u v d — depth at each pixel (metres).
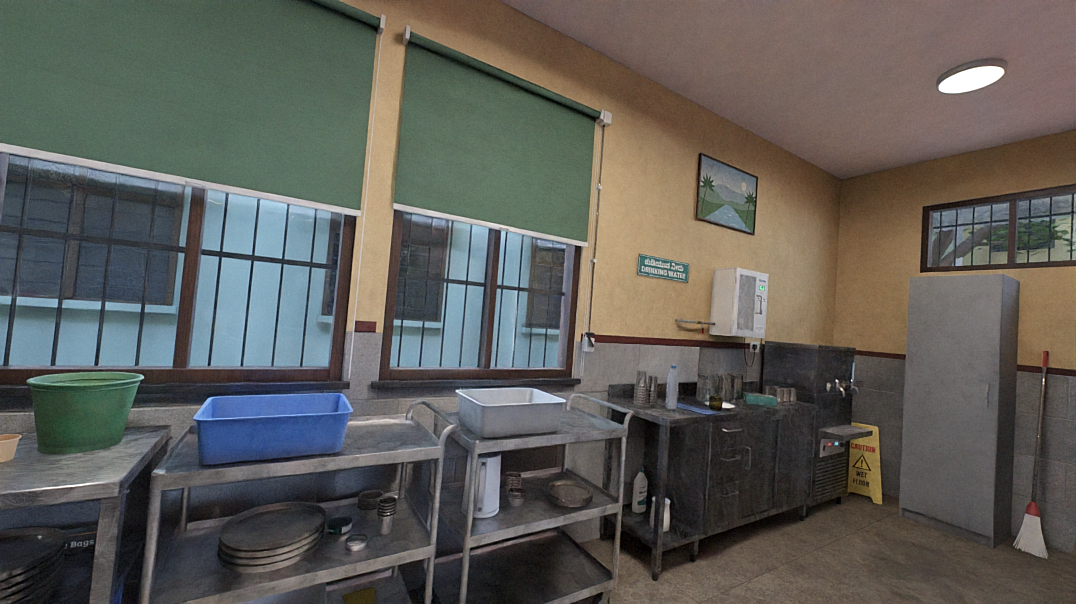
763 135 3.476
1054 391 2.998
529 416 1.775
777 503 2.830
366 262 1.879
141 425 1.483
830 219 4.174
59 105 1.358
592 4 2.187
